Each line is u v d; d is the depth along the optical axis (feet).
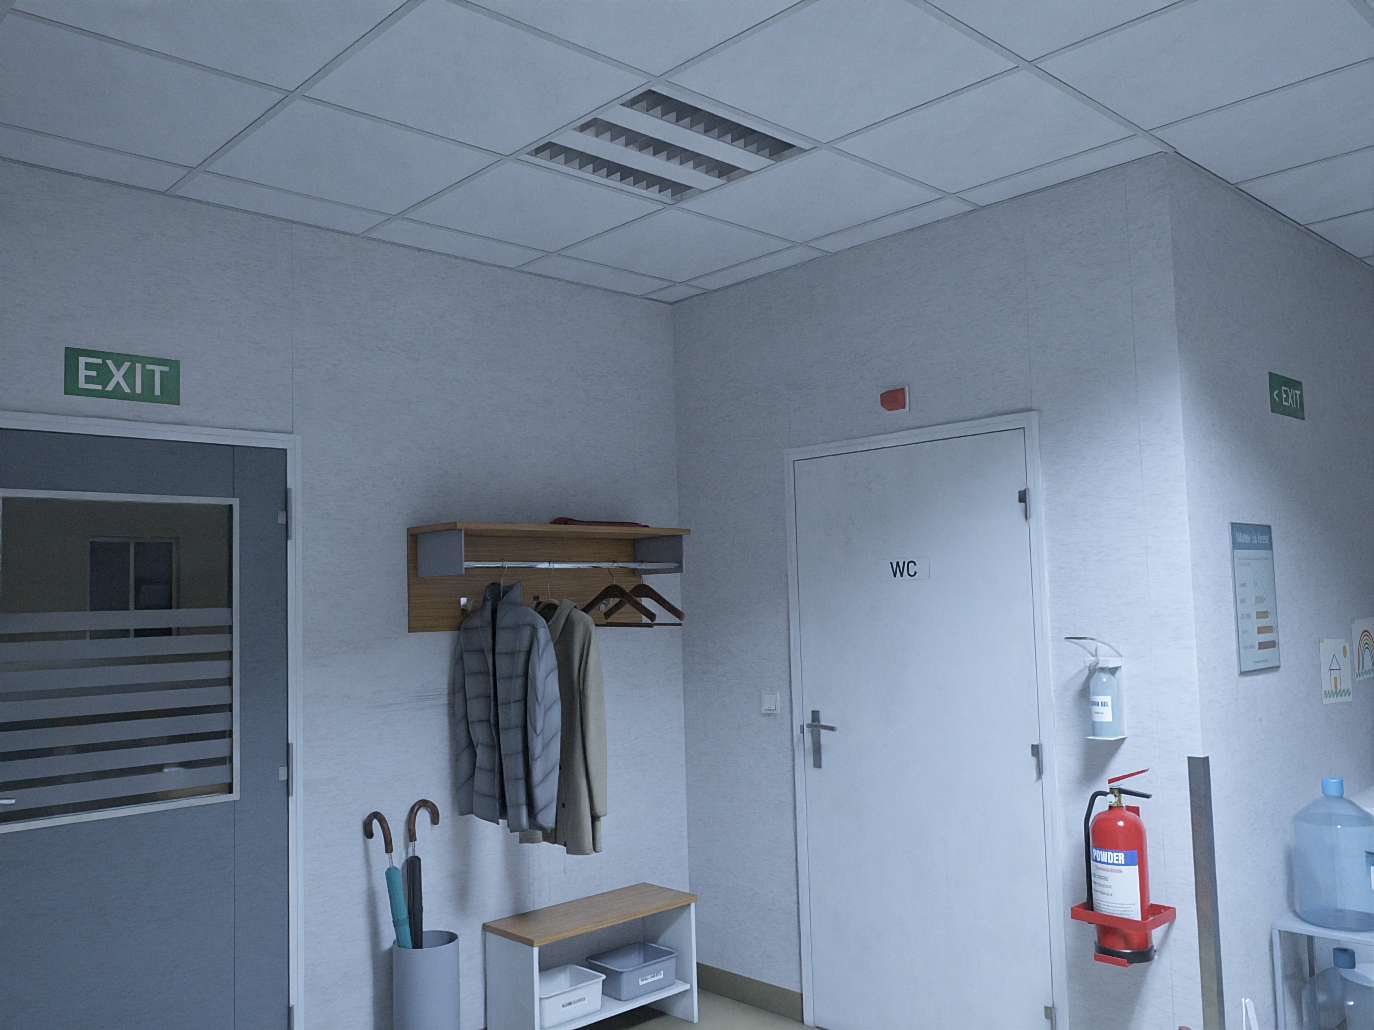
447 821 12.281
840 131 9.691
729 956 14.065
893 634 12.367
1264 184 11.276
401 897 11.317
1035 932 11.054
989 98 9.129
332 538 11.601
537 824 11.276
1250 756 10.720
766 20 7.775
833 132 9.708
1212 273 10.921
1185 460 10.185
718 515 14.415
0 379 9.638
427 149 9.817
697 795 14.551
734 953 14.005
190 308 10.779
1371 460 13.962
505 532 12.336
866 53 8.312
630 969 12.760
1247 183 11.202
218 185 10.500
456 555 11.618
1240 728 10.605
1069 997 10.820
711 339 14.594
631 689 14.199
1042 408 11.193
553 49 8.115
